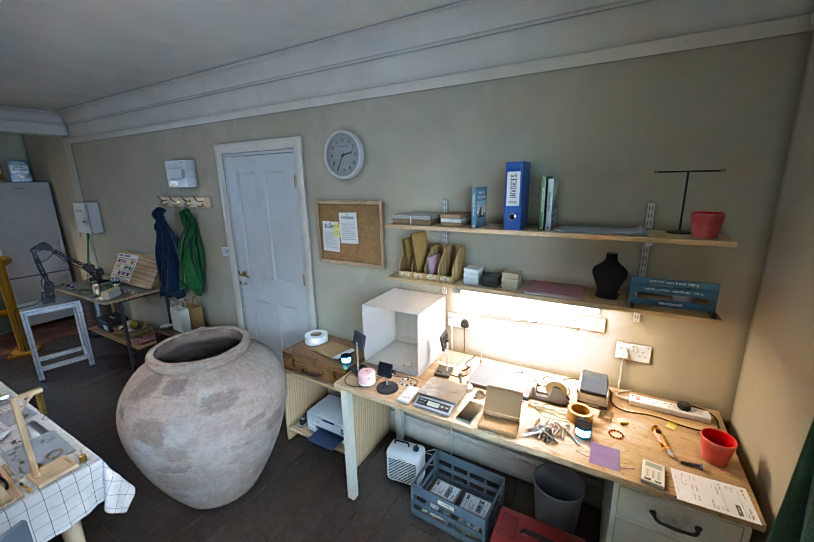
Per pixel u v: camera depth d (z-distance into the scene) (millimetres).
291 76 2434
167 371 1809
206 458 1779
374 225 2351
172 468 1756
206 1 1655
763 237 1450
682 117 1494
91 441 2618
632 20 1507
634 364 1781
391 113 2138
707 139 1471
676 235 1460
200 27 1932
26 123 3916
